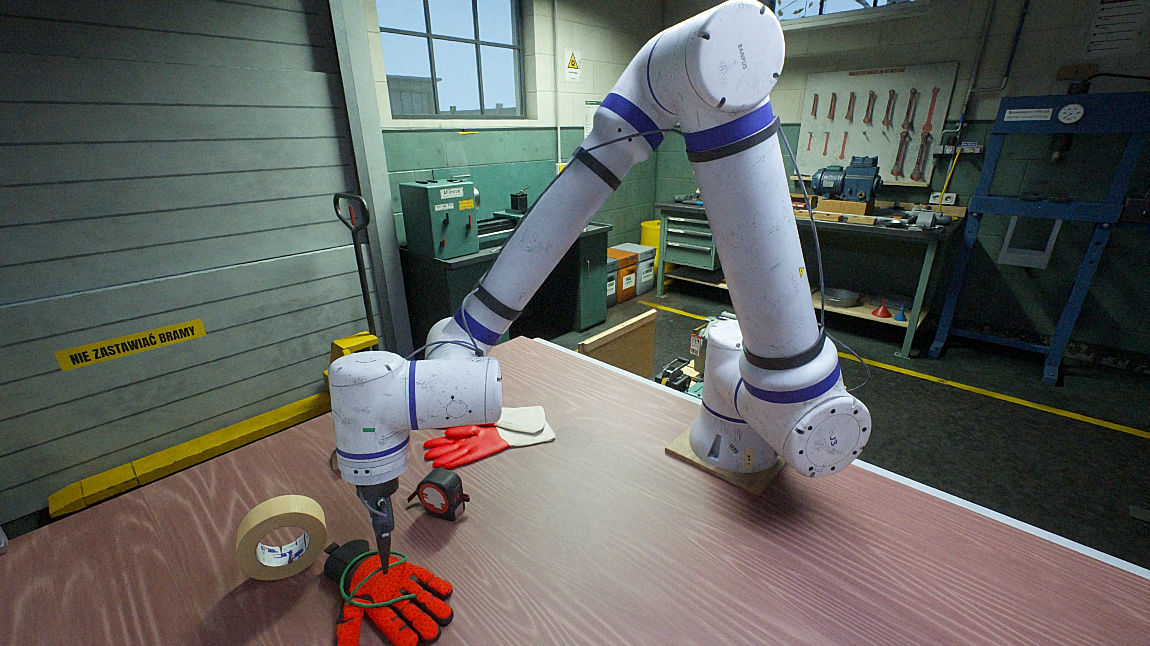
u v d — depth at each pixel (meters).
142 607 0.779
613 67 4.208
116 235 2.081
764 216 0.666
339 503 0.991
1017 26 3.020
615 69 4.232
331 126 2.595
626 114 0.720
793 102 3.990
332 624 0.748
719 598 0.779
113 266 2.097
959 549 0.862
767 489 1.011
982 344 3.489
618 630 0.732
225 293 2.377
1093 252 2.799
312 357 2.757
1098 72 2.850
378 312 2.986
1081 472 2.205
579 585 0.805
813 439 0.801
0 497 1.975
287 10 2.376
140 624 0.752
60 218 1.949
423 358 3.255
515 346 1.696
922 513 0.943
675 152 4.831
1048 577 0.807
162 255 2.209
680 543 0.883
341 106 2.608
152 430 2.293
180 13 2.102
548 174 3.877
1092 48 2.839
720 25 0.550
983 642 0.707
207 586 0.814
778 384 0.779
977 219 3.108
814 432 0.796
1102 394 2.829
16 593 0.807
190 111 2.162
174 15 2.089
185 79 2.125
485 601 0.780
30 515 2.049
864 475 1.047
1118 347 3.103
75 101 1.905
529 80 3.687
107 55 1.974
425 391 0.668
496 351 1.660
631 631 0.730
